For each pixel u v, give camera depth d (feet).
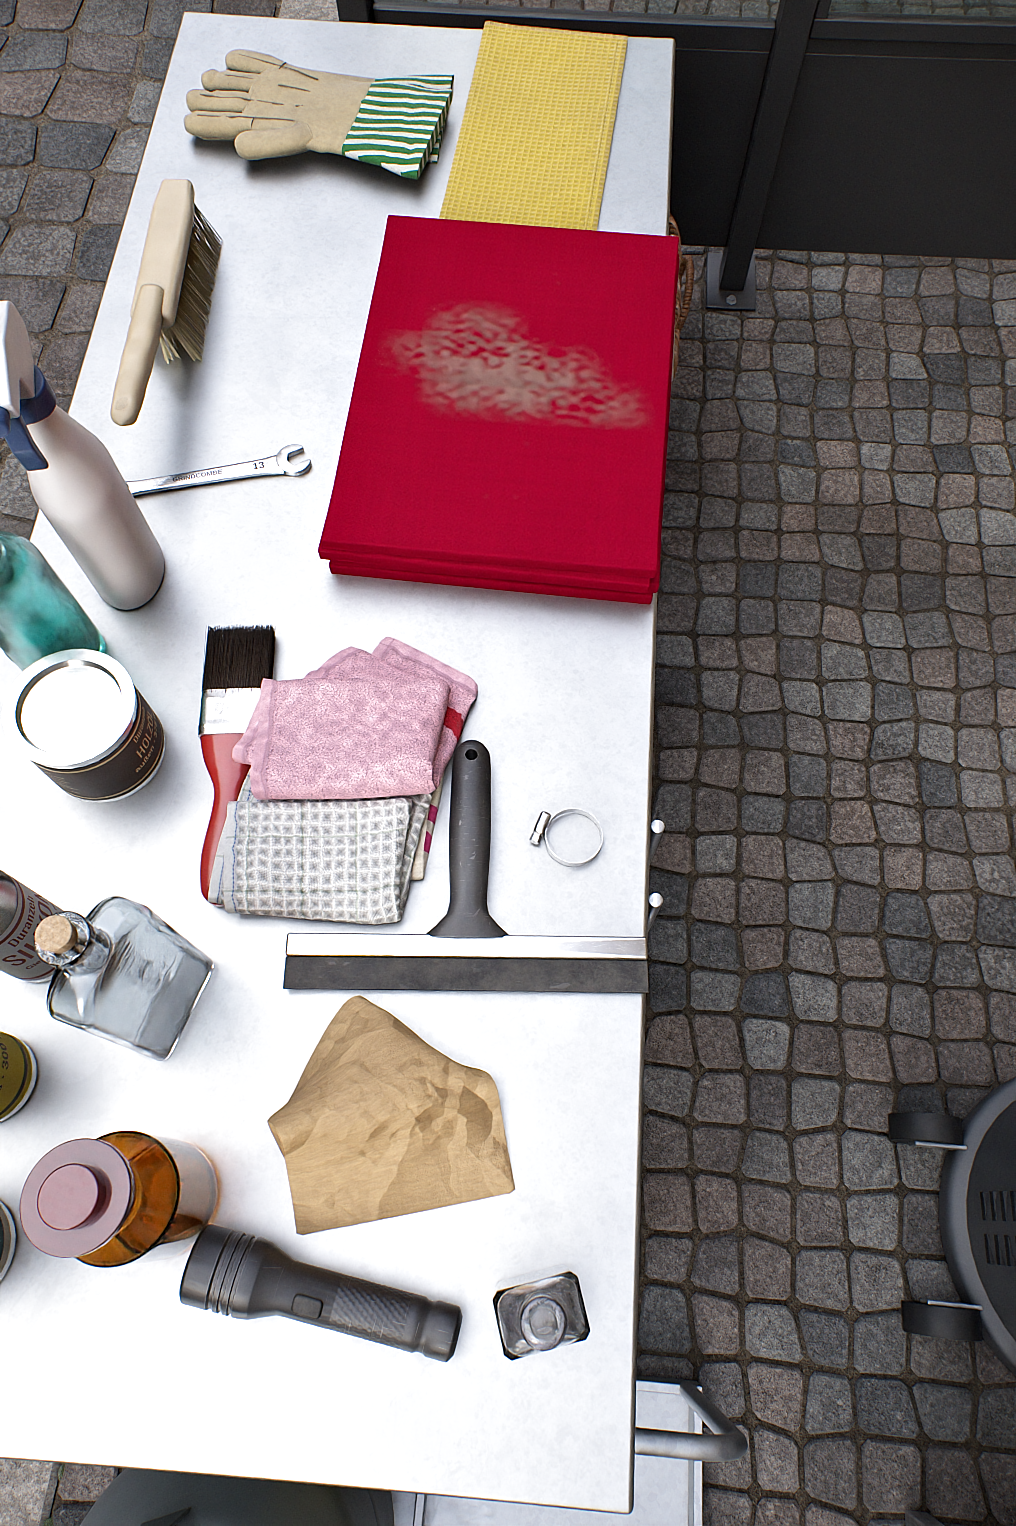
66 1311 2.131
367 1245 2.173
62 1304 2.136
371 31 3.659
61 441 2.293
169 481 2.902
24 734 2.361
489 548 2.665
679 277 5.884
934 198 6.512
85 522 2.421
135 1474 3.403
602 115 3.469
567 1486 2.014
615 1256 2.164
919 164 6.319
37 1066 2.315
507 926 2.433
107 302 3.183
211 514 2.885
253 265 3.242
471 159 3.397
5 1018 2.356
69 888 2.472
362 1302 2.042
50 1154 1.782
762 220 6.732
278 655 2.713
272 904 2.383
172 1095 2.290
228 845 2.400
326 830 2.413
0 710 2.653
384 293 3.001
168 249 2.993
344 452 2.783
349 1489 3.582
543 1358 2.094
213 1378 2.084
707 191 6.575
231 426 3.002
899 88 5.923
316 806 2.425
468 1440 2.042
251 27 3.666
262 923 2.437
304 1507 3.325
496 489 2.736
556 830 2.524
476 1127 2.212
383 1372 2.086
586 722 2.636
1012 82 5.855
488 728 2.630
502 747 2.610
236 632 2.686
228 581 2.801
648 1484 4.487
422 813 2.471
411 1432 2.048
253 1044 2.331
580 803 2.551
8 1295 2.143
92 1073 2.309
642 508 2.711
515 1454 2.033
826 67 5.846
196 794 2.563
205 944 2.419
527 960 2.377
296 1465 2.028
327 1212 2.163
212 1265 2.030
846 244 6.848
